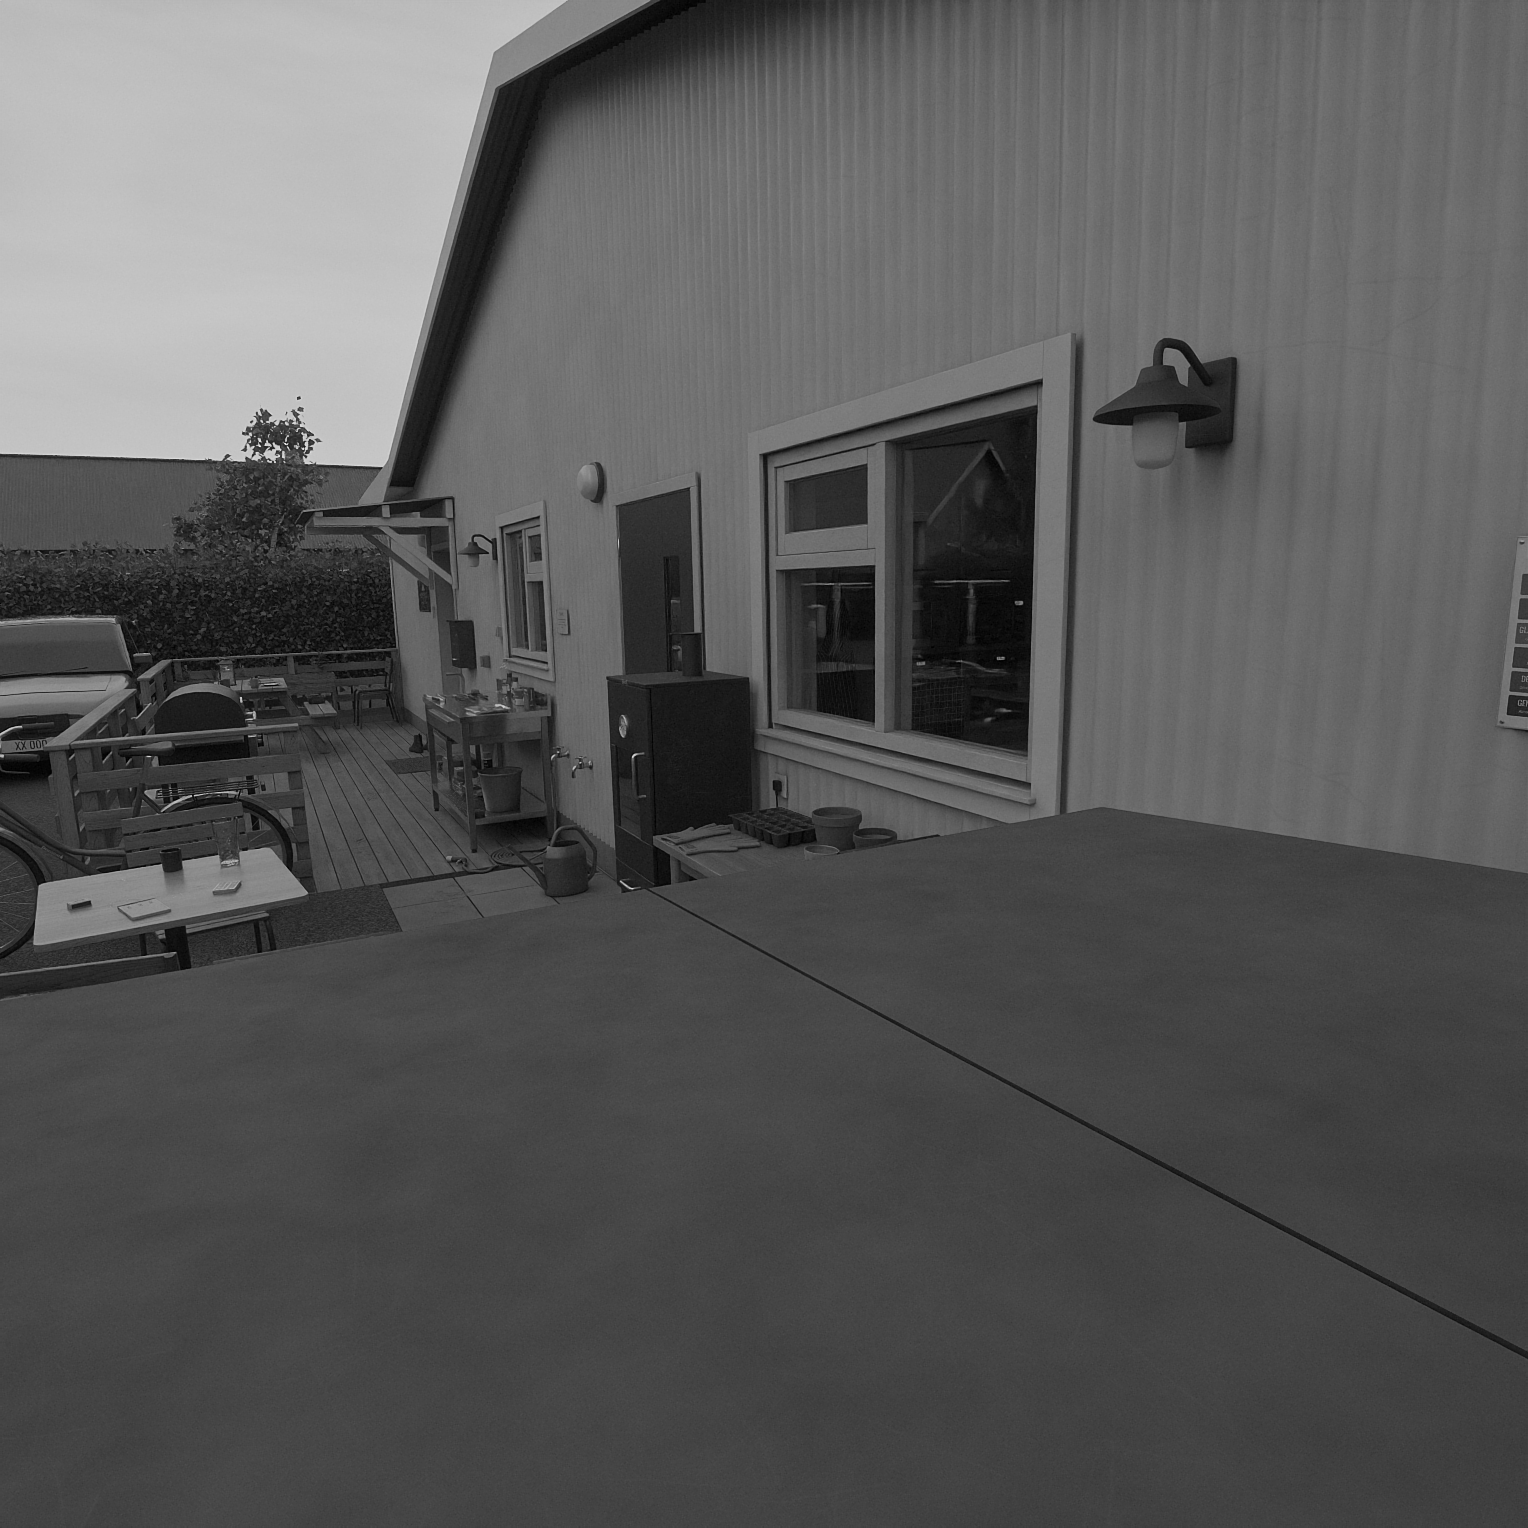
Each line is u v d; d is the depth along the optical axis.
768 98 3.128
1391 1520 0.255
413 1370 0.335
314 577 12.586
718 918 0.898
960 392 2.437
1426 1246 0.370
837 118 2.828
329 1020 0.683
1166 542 1.969
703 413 3.815
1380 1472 0.270
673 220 3.866
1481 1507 0.256
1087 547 2.162
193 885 2.941
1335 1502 0.262
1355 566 1.643
